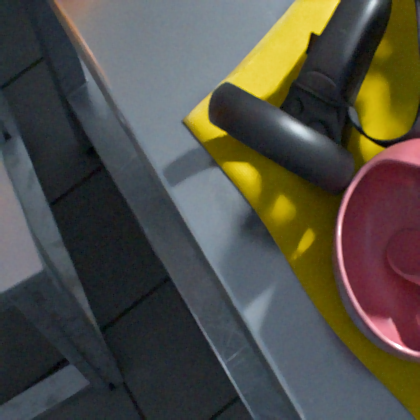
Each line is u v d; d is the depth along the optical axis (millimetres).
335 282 588
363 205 619
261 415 1248
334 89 603
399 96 658
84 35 671
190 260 1297
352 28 606
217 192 643
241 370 1262
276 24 670
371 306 609
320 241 633
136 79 663
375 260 619
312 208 638
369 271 617
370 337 572
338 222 575
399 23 670
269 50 666
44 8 1132
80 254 1557
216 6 675
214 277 644
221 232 636
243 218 639
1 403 1501
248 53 667
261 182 643
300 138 549
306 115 620
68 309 957
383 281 616
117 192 1581
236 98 562
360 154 648
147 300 1538
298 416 613
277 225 636
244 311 624
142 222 1310
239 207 640
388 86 659
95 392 1504
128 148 1336
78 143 1602
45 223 1426
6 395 1504
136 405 1499
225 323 1277
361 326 570
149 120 655
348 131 618
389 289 615
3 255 810
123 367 1513
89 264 1553
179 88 661
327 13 672
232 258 632
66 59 1266
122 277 1547
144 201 1317
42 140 1603
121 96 660
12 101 1620
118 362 1515
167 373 1510
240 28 671
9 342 1523
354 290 608
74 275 1407
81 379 1371
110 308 1535
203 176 646
